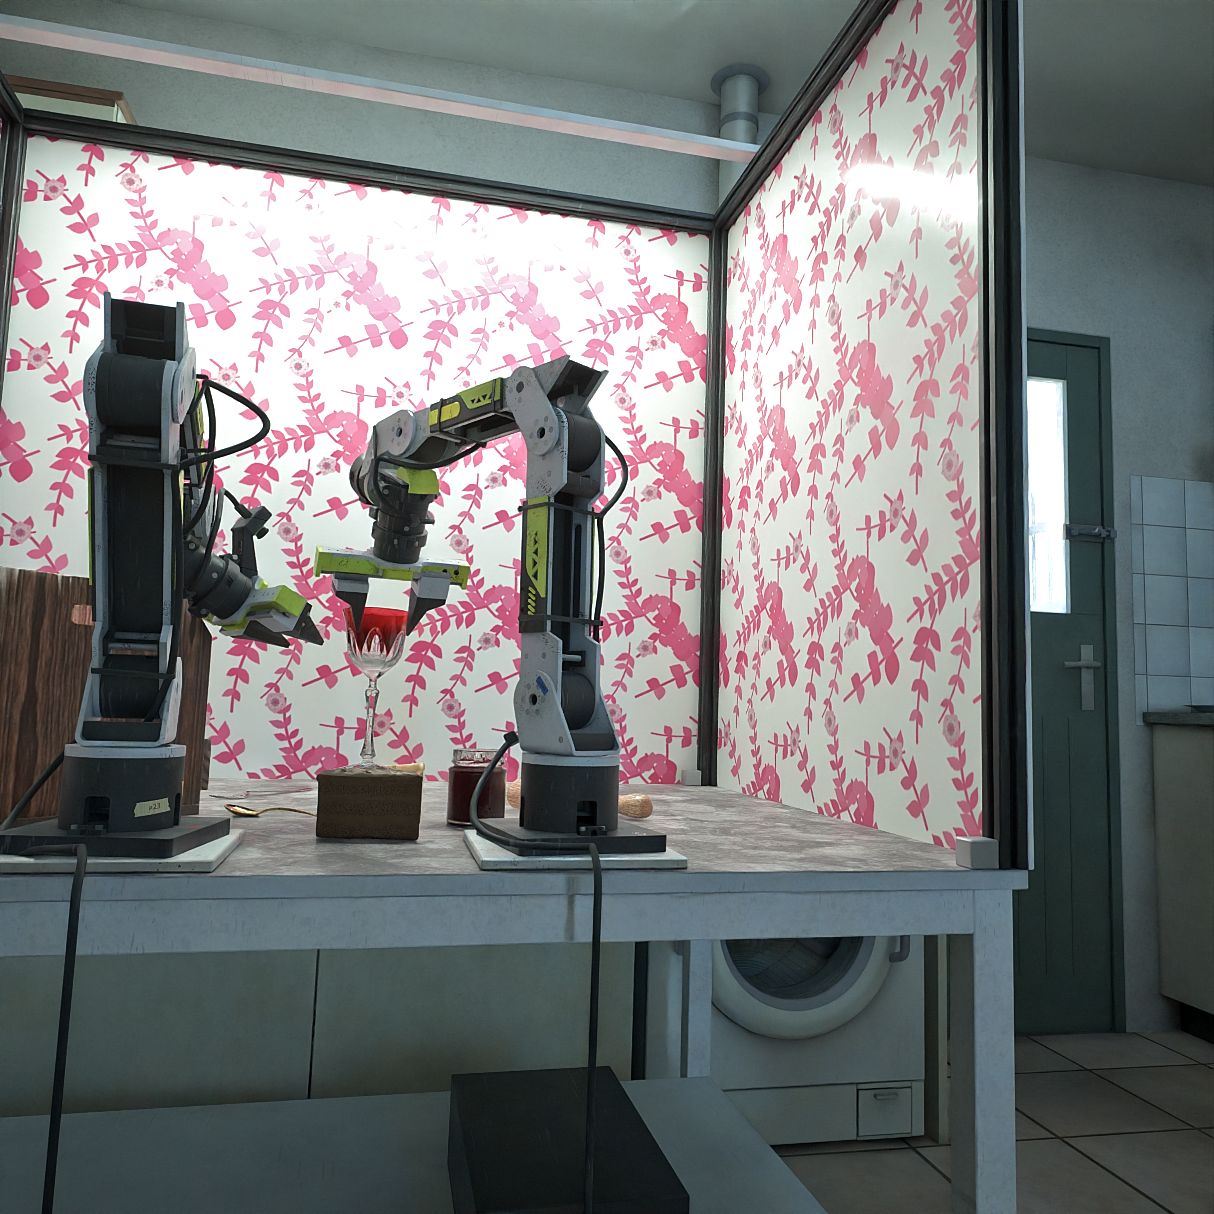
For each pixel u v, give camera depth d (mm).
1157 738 2805
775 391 1589
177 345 805
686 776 1748
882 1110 1957
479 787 879
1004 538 938
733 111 2573
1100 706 2810
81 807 786
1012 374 959
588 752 893
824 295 1424
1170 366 2972
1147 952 2760
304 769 1626
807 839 1072
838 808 1290
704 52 2516
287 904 768
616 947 1868
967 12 1094
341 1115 1475
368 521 1689
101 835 769
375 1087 1752
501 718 1709
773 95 2683
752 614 1633
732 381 1797
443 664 1695
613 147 2652
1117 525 2877
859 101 1347
